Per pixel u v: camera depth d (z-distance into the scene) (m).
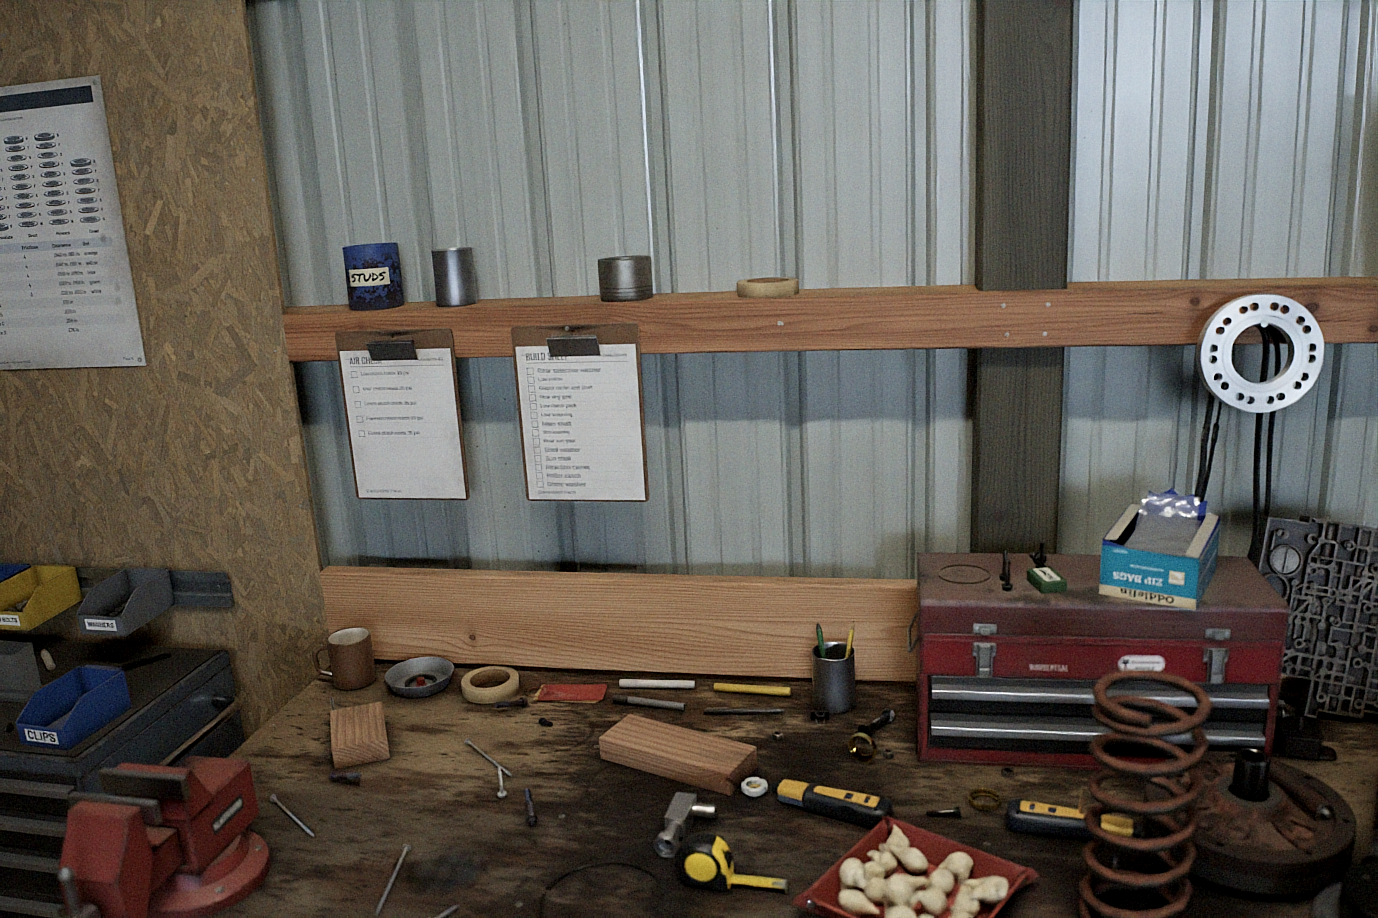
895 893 1.262
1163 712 1.236
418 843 1.504
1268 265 1.720
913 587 1.841
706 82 1.818
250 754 1.766
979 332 1.706
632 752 1.666
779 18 1.785
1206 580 1.541
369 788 1.650
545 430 1.886
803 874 1.395
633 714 1.843
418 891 1.398
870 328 1.738
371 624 2.072
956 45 1.726
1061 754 1.595
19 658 2.114
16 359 2.070
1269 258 1.717
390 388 1.923
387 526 2.169
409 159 1.961
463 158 1.934
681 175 1.867
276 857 1.483
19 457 2.136
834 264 1.860
